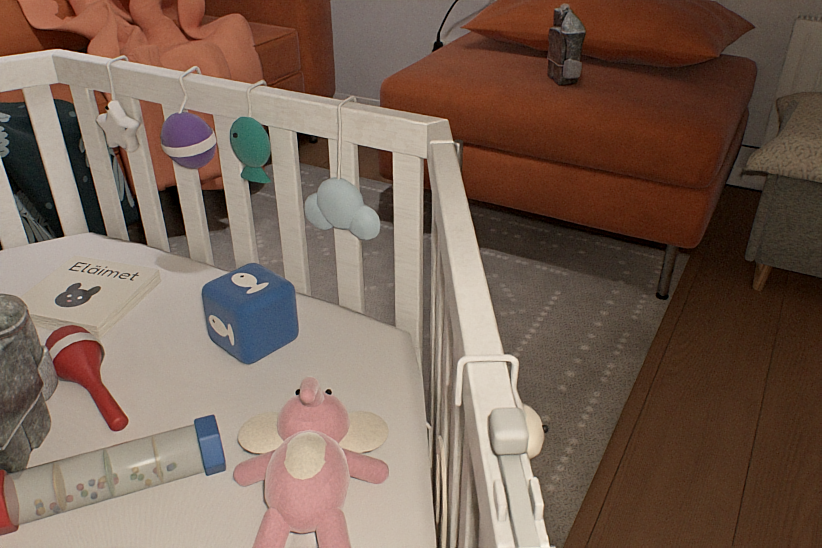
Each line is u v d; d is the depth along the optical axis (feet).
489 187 5.550
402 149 2.400
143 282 2.798
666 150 4.771
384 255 6.027
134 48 5.896
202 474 2.062
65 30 5.873
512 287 5.612
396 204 2.541
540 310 5.352
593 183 5.126
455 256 1.618
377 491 2.019
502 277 5.734
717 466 4.102
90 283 2.792
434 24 7.953
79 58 2.936
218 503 1.977
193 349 2.539
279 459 1.859
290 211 2.799
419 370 2.524
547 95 5.181
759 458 4.151
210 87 2.668
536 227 6.420
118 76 2.868
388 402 2.328
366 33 8.418
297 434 1.945
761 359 4.900
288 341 2.539
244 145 2.612
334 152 2.561
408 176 2.461
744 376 4.753
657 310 5.346
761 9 6.383
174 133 2.689
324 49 7.418
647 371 4.800
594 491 3.956
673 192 4.895
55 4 6.150
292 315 2.501
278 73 6.907
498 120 5.251
